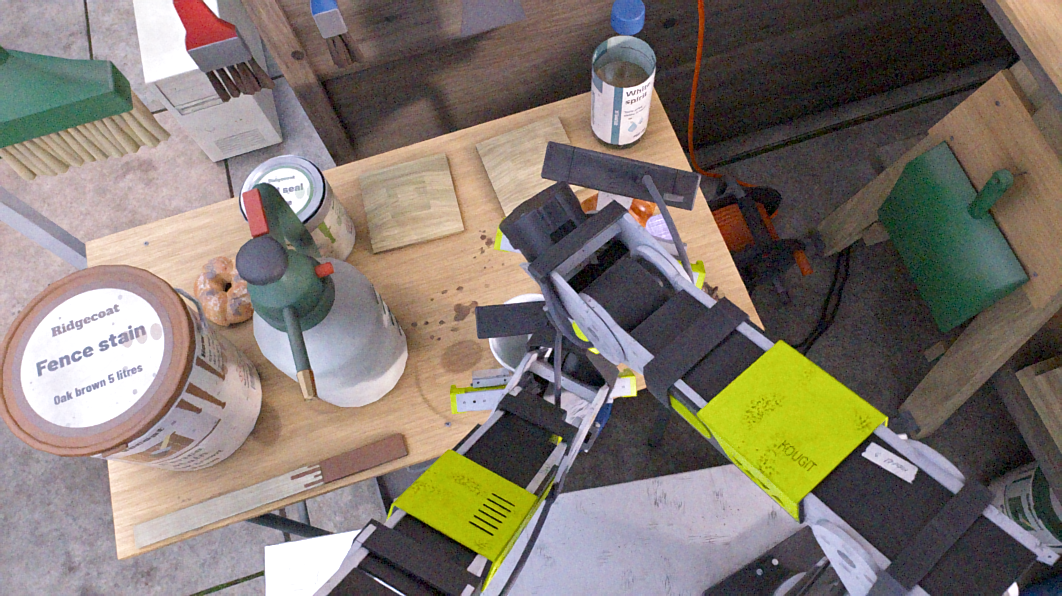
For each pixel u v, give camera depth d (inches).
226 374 31.79
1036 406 49.79
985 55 73.27
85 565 60.73
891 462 15.36
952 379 53.31
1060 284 39.75
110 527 61.76
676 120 65.91
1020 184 40.34
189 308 30.51
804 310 66.24
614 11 32.13
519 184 38.77
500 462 20.59
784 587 27.66
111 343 28.34
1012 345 46.79
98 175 74.19
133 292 29.08
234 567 60.25
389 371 33.98
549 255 20.03
